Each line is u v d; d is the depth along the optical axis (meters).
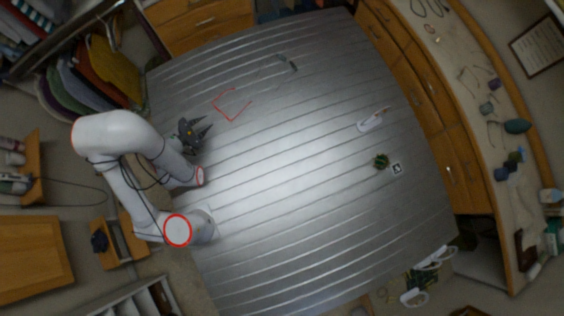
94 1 0.717
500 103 0.848
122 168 0.548
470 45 0.907
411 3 0.938
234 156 0.986
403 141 0.983
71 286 0.872
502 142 0.811
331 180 0.969
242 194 0.950
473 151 0.860
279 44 1.068
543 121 0.701
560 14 0.341
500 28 0.741
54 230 0.808
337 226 0.926
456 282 1.147
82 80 1.030
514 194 0.761
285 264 0.903
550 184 0.719
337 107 1.009
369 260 0.900
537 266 0.658
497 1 0.674
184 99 1.023
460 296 0.989
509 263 0.710
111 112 0.445
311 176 0.960
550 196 0.681
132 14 1.194
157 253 1.601
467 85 0.859
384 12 1.051
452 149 1.019
